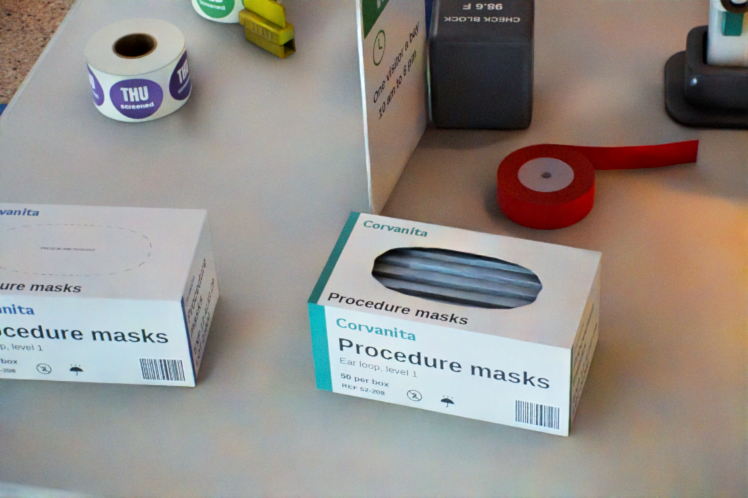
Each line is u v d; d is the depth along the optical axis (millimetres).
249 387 1259
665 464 1184
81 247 1255
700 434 1203
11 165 1471
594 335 1254
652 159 1418
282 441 1217
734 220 1371
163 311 1214
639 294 1312
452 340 1180
